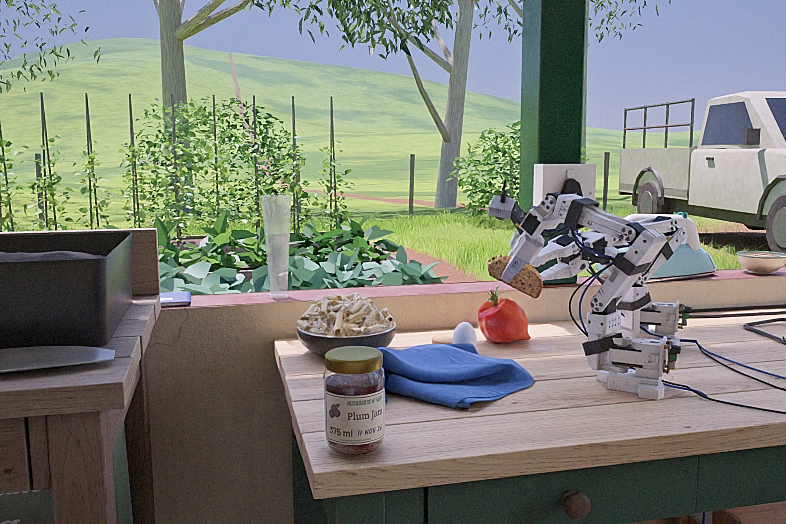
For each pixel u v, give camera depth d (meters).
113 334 1.031
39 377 0.834
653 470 0.953
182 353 1.372
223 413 1.406
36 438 0.833
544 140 1.492
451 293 1.483
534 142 1.507
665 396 1.060
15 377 0.834
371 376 0.879
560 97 1.487
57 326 0.939
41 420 0.832
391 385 1.065
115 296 1.039
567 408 1.017
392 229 10.949
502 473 0.868
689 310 1.317
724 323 1.509
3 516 1.092
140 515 1.310
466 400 1.008
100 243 1.243
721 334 1.418
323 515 1.394
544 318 1.542
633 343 1.078
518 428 0.940
